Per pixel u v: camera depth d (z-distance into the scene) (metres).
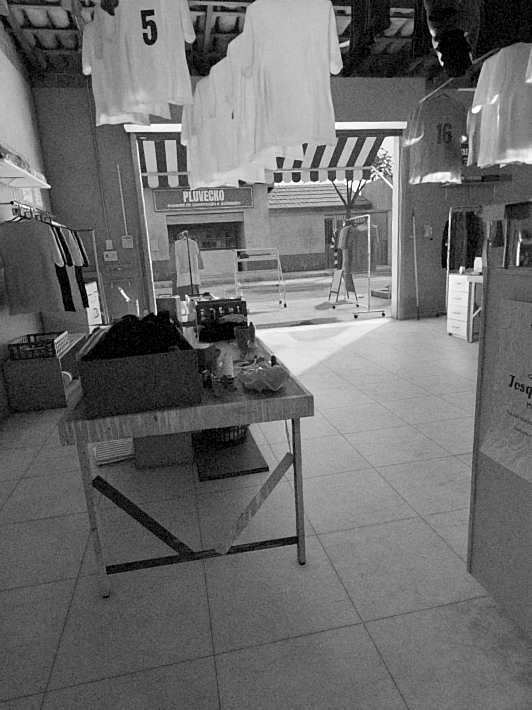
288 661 1.258
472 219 6.060
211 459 2.476
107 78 3.017
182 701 1.164
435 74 5.830
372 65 5.778
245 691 1.180
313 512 1.953
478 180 6.171
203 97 3.272
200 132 3.564
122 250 5.693
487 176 6.169
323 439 2.682
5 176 3.577
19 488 2.317
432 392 3.391
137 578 1.617
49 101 5.183
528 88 3.041
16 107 4.478
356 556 1.662
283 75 2.361
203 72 5.288
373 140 6.929
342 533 1.799
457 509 1.913
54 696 1.198
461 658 1.236
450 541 1.714
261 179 3.445
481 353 1.251
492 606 1.403
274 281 15.908
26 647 1.356
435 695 1.141
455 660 1.231
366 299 9.229
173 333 1.437
